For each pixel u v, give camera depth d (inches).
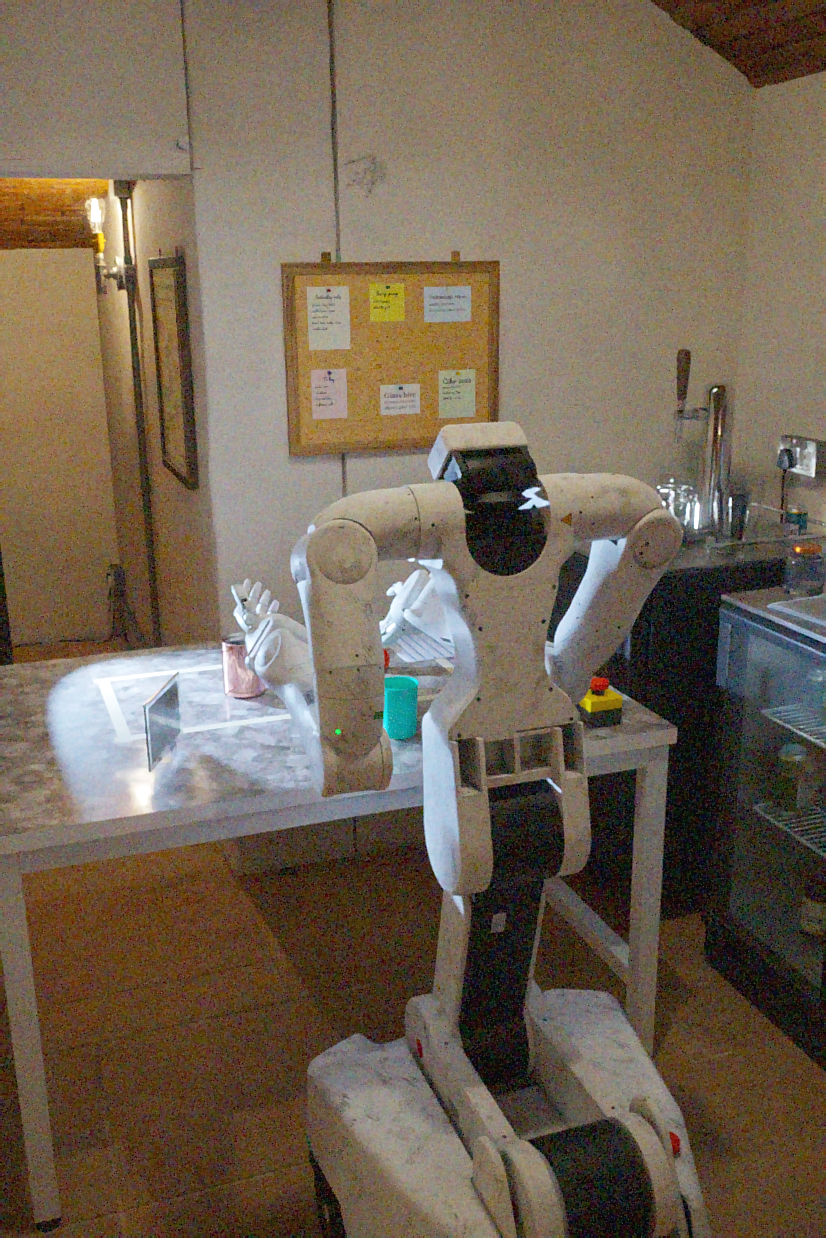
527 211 118.08
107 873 127.70
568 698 65.02
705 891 106.83
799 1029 96.60
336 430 116.63
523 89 114.70
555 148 117.35
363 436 117.74
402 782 79.97
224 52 104.85
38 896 123.12
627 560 65.69
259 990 106.51
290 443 115.17
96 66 101.57
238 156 107.52
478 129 114.23
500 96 114.12
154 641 162.68
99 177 108.92
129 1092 93.42
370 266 113.18
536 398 123.77
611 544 66.34
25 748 84.55
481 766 62.88
